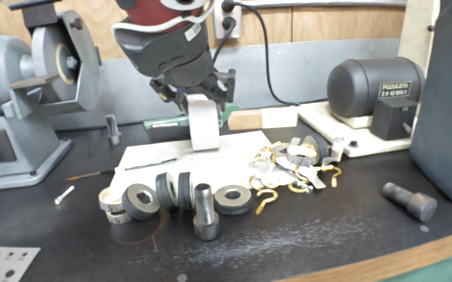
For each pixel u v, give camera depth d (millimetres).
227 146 523
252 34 671
